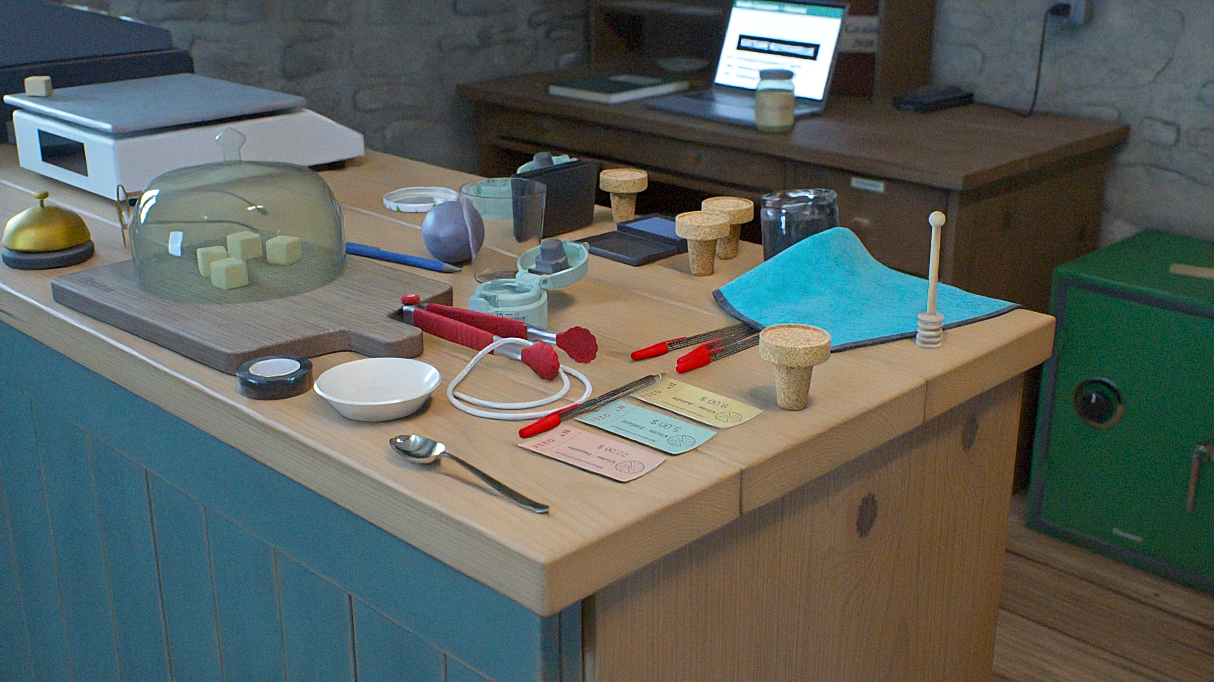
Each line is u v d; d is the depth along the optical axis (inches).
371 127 128.15
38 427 53.78
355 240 55.33
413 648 37.68
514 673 33.32
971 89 121.37
